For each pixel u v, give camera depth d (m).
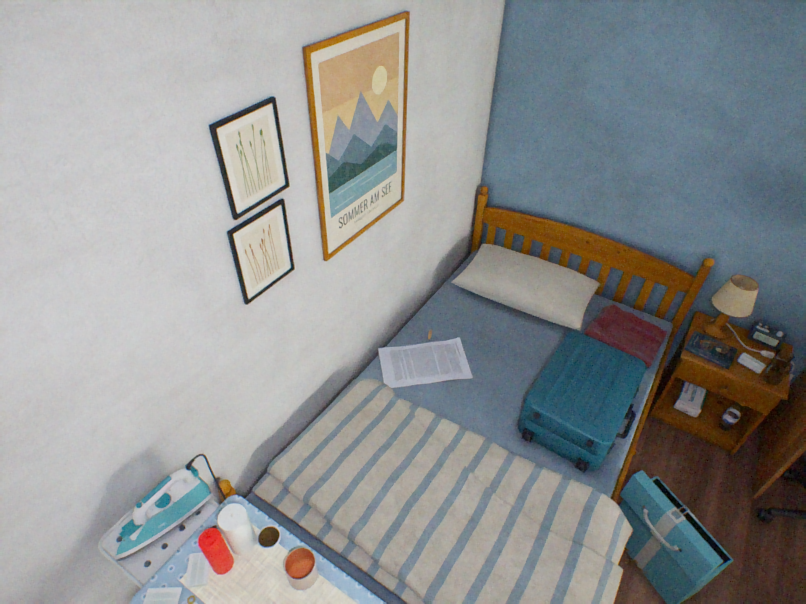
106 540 1.434
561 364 2.216
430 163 2.350
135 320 1.294
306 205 1.699
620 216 2.642
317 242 1.833
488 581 1.671
